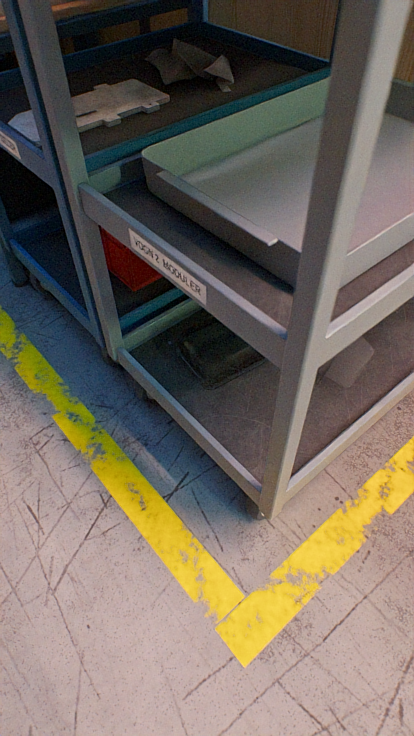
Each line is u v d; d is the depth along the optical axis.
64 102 0.616
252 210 0.686
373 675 0.757
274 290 0.578
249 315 0.515
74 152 0.665
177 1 1.213
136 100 0.936
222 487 0.971
